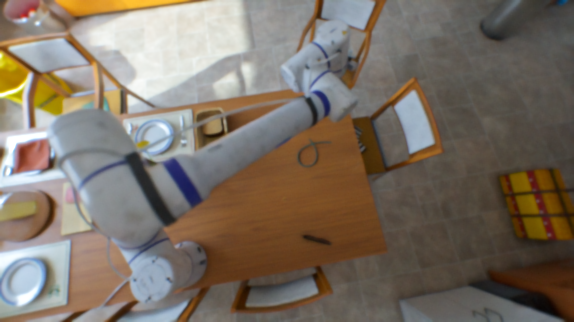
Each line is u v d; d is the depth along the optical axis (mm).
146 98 2148
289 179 1167
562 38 2315
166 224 407
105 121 426
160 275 791
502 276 1626
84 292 1031
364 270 1743
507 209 1861
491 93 2149
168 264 801
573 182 1919
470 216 1848
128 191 369
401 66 2232
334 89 620
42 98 1879
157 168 408
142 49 2297
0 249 1081
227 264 1060
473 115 2089
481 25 2340
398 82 2184
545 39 2313
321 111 596
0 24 2389
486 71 2214
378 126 2063
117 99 1628
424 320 1376
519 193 1749
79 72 2227
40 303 1015
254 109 1274
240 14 2413
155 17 2406
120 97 1635
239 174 1175
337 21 658
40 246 1080
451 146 2009
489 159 1976
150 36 2340
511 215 1823
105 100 1623
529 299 1321
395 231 1819
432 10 2419
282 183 1162
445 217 1846
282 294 1015
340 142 1220
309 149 1210
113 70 2233
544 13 2402
